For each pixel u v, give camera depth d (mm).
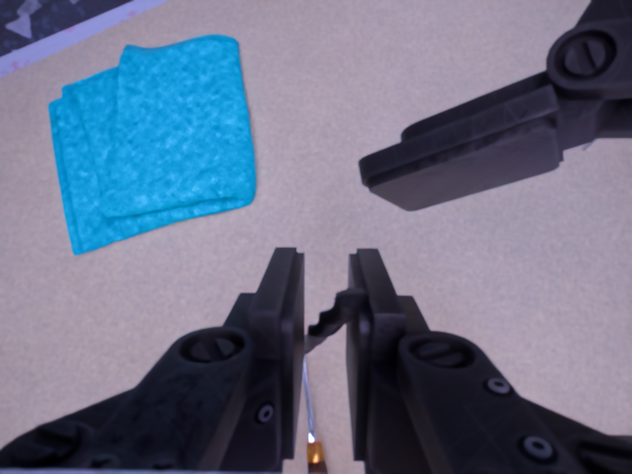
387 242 472
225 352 59
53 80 547
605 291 452
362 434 72
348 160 505
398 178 88
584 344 435
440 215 481
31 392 426
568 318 443
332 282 458
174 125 487
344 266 464
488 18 570
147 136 483
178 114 492
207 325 445
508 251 467
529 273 459
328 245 472
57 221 485
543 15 571
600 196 486
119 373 431
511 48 554
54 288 460
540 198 486
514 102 76
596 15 78
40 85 545
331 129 519
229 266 465
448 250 468
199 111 493
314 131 518
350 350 88
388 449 62
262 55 555
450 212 482
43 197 494
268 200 490
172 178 462
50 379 430
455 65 547
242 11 579
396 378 62
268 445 63
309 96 534
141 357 436
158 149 478
